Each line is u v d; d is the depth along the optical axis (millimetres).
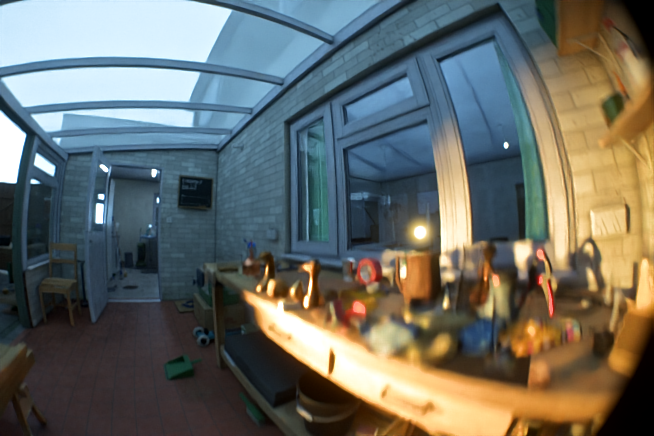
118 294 2781
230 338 1398
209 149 3591
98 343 1347
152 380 1097
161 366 1300
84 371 913
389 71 1098
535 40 382
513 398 130
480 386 186
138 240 5490
